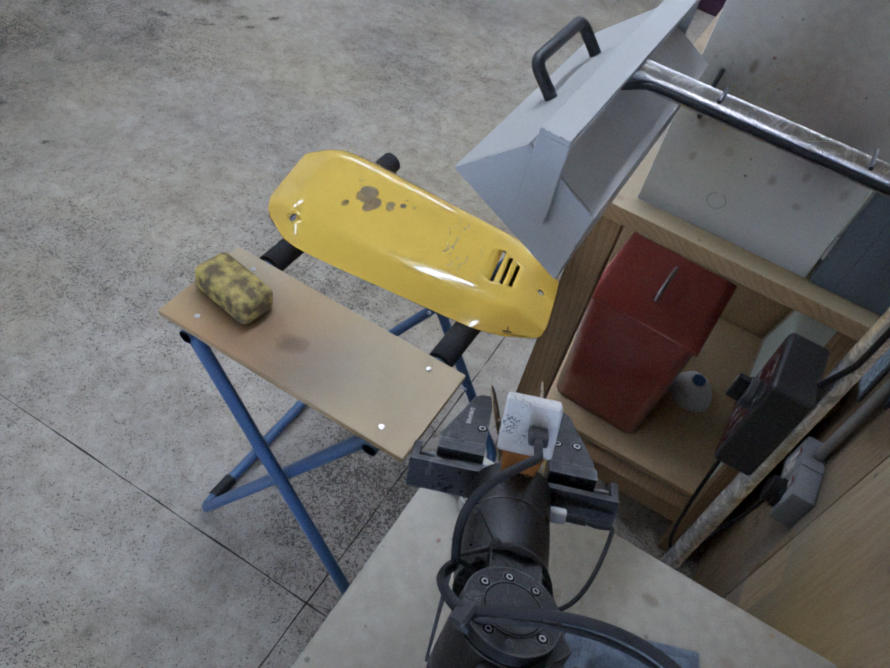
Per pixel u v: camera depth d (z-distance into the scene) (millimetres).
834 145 712
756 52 1108
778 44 1086
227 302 1170
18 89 2699
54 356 2012
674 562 1235
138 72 2879
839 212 1192
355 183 1397
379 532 1841
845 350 1306
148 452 1878
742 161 1221
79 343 2051
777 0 1052
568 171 688
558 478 533
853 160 707
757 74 1126
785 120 726
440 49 3349
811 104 1114
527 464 434
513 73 3318
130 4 3175
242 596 1691
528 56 3434
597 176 709
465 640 395
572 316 1584
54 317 2092
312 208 1335
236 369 2079
